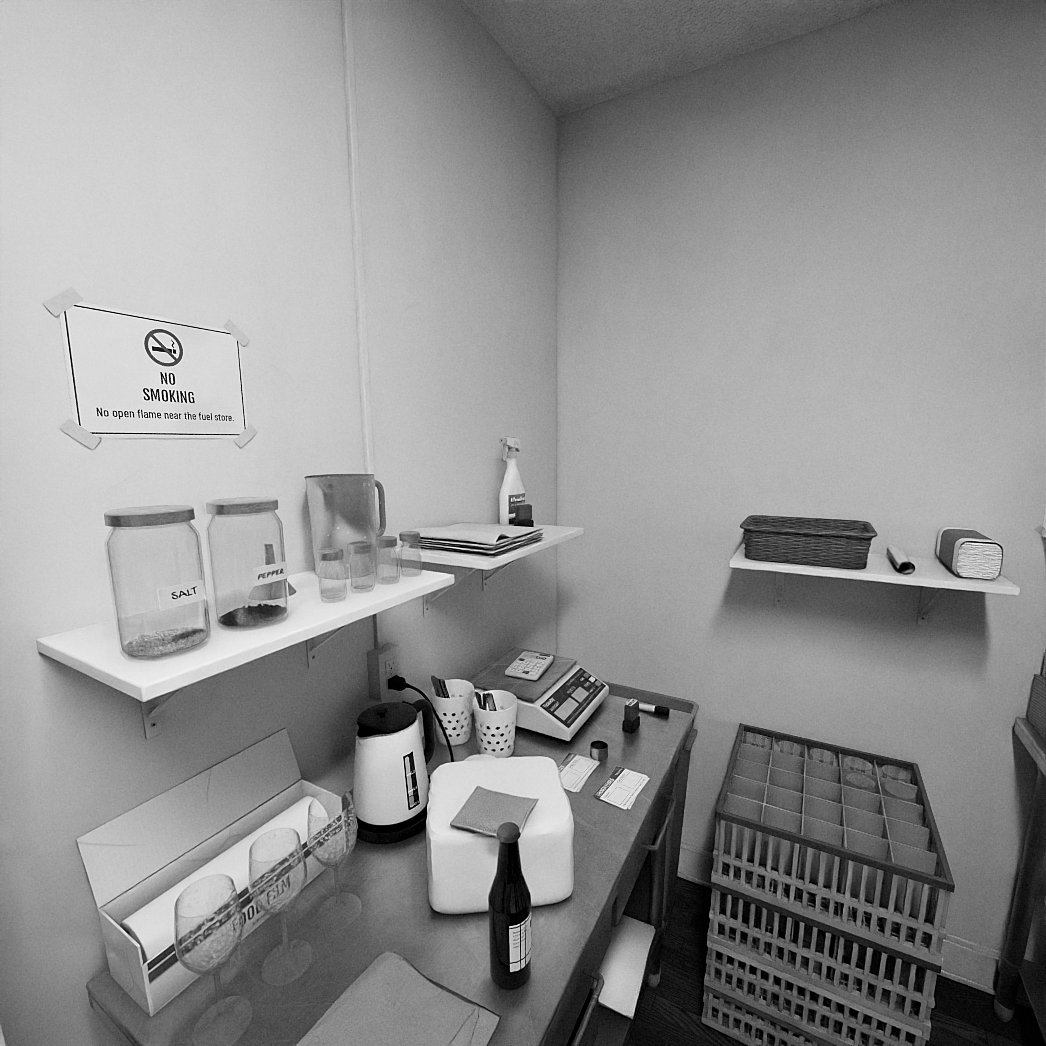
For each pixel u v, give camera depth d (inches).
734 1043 55.42
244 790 36.01
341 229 41.01
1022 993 58.24
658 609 73.91
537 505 73.87
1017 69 48.38
